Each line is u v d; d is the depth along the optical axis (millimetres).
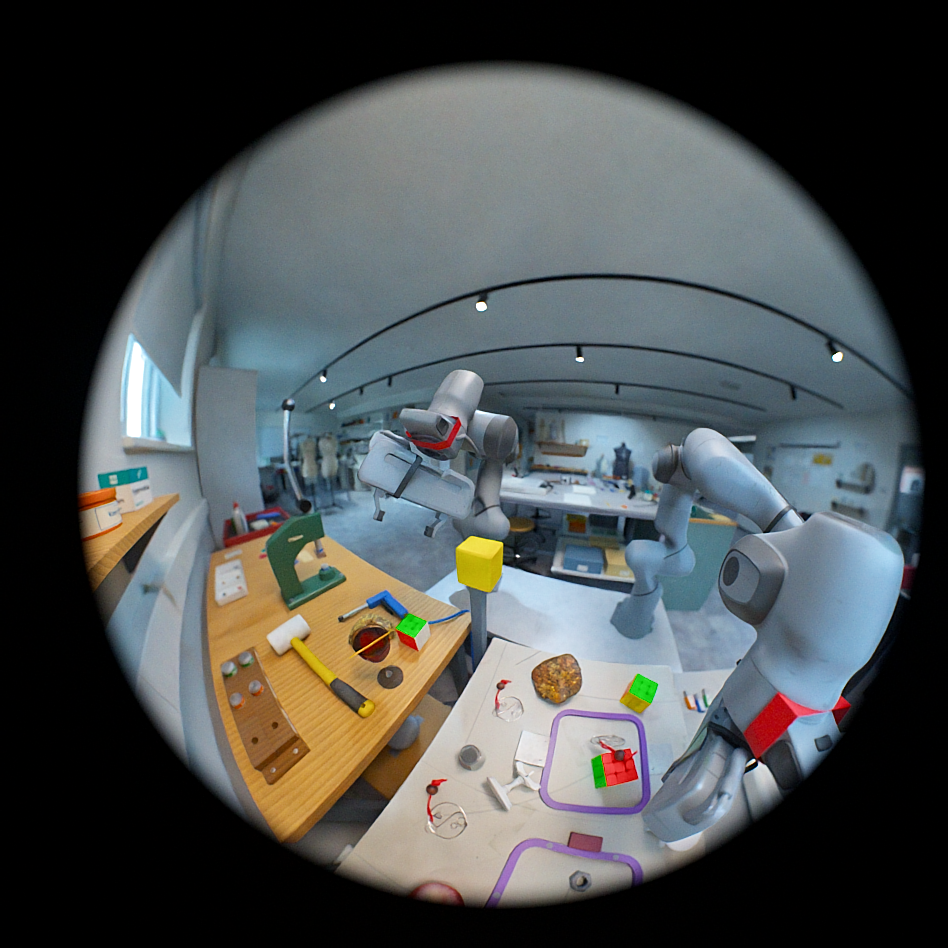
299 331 1094
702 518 1079
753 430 2560
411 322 1479
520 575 982
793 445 1436
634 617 533
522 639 584
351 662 262
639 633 517
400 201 331
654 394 2962
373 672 257
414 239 585
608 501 1488
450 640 382
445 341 1945
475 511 817
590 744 166
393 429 4787
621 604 655
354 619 379
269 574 408
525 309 1351
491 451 405
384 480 263
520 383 3569
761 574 76
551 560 2241
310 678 188
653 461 435
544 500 1477
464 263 831
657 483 3551
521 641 575
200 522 326
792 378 728
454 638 389
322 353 1654
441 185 292
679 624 1043
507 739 194
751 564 91
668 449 388
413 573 1836
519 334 1797
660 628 537
